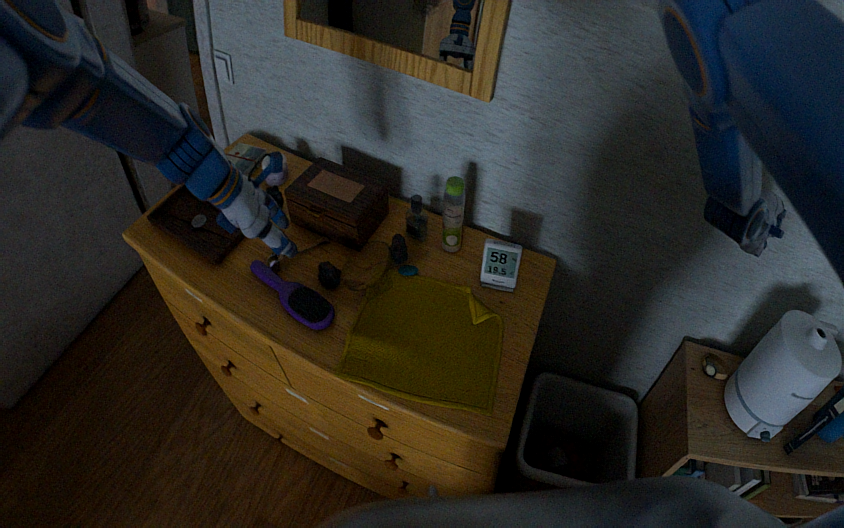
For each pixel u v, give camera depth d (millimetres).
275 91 712
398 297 667
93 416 548
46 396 448
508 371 660
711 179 449
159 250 443
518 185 828
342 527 145
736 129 349
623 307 1012
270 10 602
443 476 729
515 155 788
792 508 1127
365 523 152
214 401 901
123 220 846
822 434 931
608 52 664
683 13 223
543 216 869
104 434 548
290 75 691
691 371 969
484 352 666
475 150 786
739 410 865
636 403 1274
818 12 193
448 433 551
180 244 480
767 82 184
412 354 601
